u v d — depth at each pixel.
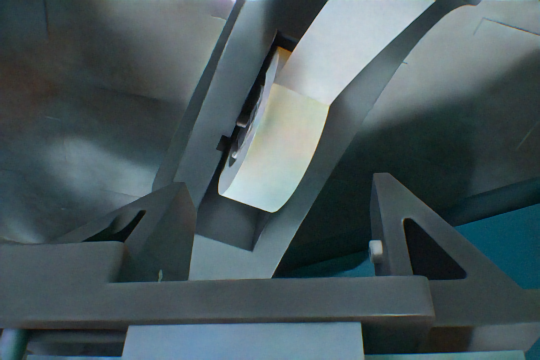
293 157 0.140
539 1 0.158
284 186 0.145
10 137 0.233
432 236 0.113
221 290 0.081
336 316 0.076
